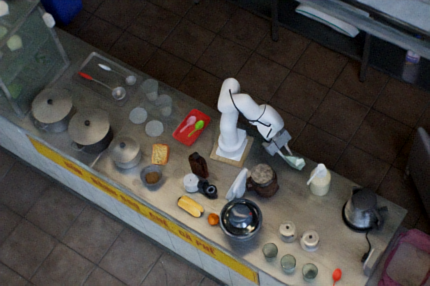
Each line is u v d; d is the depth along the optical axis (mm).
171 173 3728
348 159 4613
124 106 3943
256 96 4895
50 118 3800
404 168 4547
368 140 4661
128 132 3865
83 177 4108
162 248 4425
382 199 3550
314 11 4792
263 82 4940
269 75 4962
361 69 4744
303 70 4954
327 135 4706
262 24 5165
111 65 4074
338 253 3446
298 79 4924
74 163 3970
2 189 4755
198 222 3589
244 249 3501
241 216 3359
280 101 4859
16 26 3555
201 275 4355
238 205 3388
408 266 3547
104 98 3979
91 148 3764
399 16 1928
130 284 4372
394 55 4679
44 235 4575
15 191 4739
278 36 5103
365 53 4574
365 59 4626
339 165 4600
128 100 3958
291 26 4863
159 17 5283
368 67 4914
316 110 4800
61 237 4559
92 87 4018
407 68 4624
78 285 4401
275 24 4906
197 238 3720
